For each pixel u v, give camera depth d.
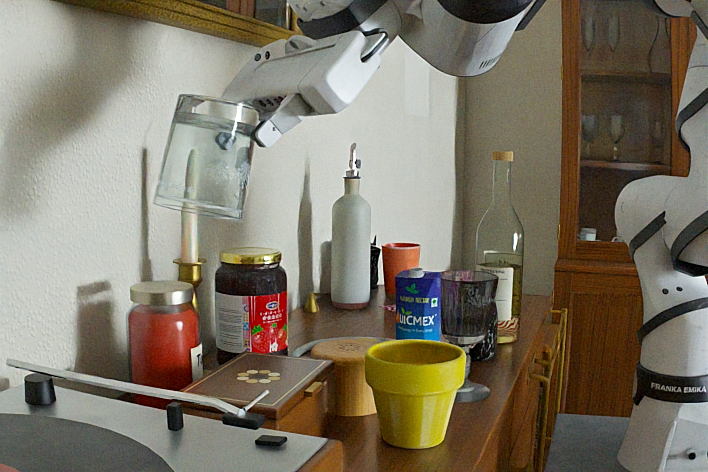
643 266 0.926
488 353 1.074
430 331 0.849
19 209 0.713
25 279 0.726
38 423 0.526
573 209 2.510
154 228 0.963
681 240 0.850
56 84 0.754
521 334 1.228
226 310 0.986
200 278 0.925
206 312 1.105
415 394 0.724
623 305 2.367
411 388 0.723
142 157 0.927
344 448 0.750
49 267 0.764
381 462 0.716
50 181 0.759
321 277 1.548
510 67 2.842
